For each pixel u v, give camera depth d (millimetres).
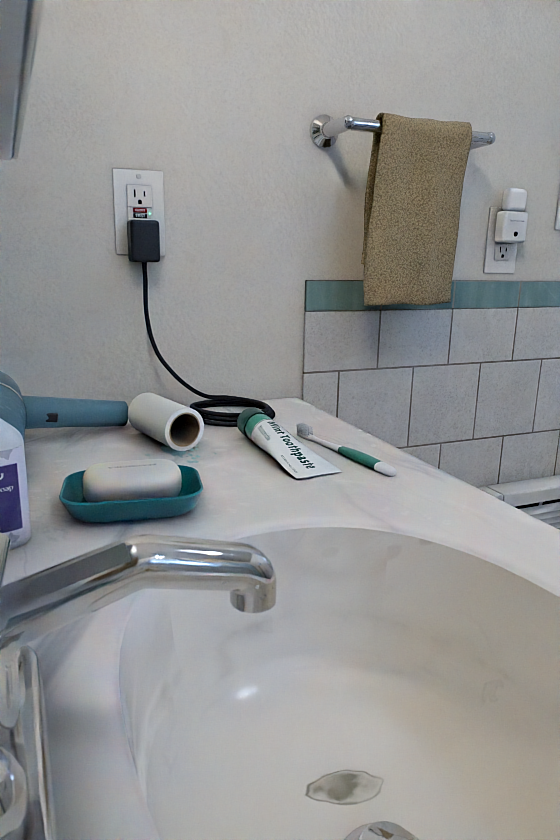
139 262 902
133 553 272
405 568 550
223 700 518
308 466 687
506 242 1141
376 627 563
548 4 1061
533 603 471
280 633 558
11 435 479
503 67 1057
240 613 541
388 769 474
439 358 1141
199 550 286
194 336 960
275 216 964
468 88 1040
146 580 274
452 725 508
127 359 929
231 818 428
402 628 555
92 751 297
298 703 533
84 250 869
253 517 564
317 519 565
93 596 265
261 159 935
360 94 970
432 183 944
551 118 1119
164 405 753
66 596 261
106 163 854
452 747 491
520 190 1094
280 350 1022
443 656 534
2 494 478
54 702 329
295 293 1008
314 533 559
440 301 1014
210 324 965
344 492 628
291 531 554
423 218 955
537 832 420
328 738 501
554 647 455
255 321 993
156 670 460
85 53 813
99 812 265
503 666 493
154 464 578
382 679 552
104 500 545
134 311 916
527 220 1153
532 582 471
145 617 446
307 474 669
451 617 529
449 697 524
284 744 493
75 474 597
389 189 926
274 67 910
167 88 861
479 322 1157
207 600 519
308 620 566
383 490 636
